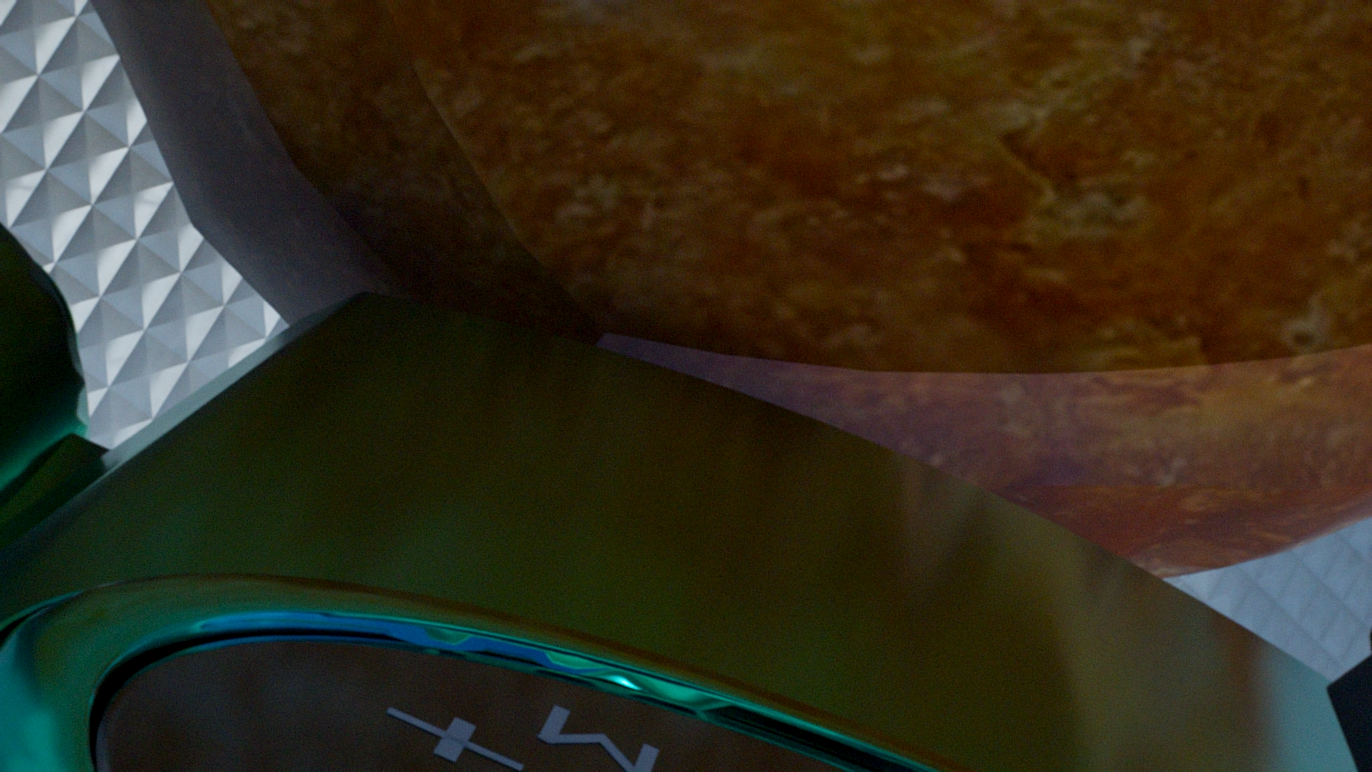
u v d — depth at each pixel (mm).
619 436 151
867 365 186
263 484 126
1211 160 193
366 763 69
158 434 131
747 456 155
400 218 186
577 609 120
